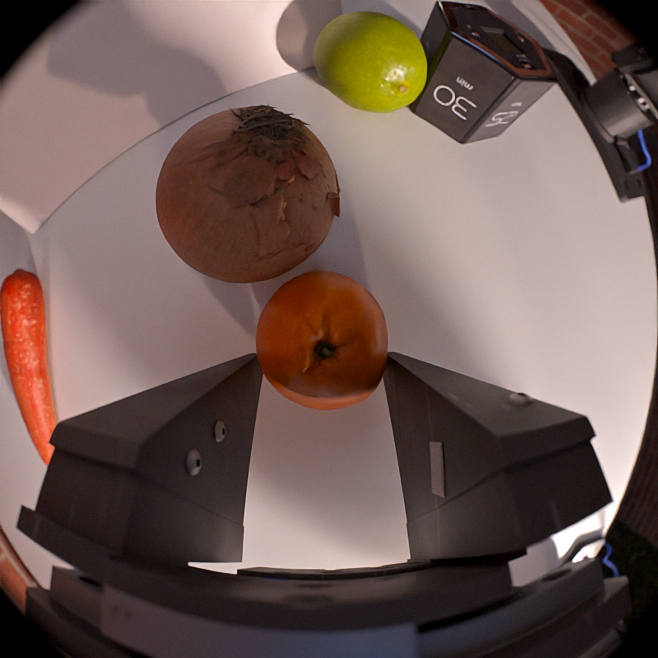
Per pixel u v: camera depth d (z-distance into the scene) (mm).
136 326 133
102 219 126
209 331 136
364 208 136
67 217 122
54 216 121
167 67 87
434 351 144
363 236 137
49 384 123
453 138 135
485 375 148
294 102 128
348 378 93
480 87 87
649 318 159
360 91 100
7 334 90
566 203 144
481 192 139
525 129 137
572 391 154
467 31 65
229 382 80
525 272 145
